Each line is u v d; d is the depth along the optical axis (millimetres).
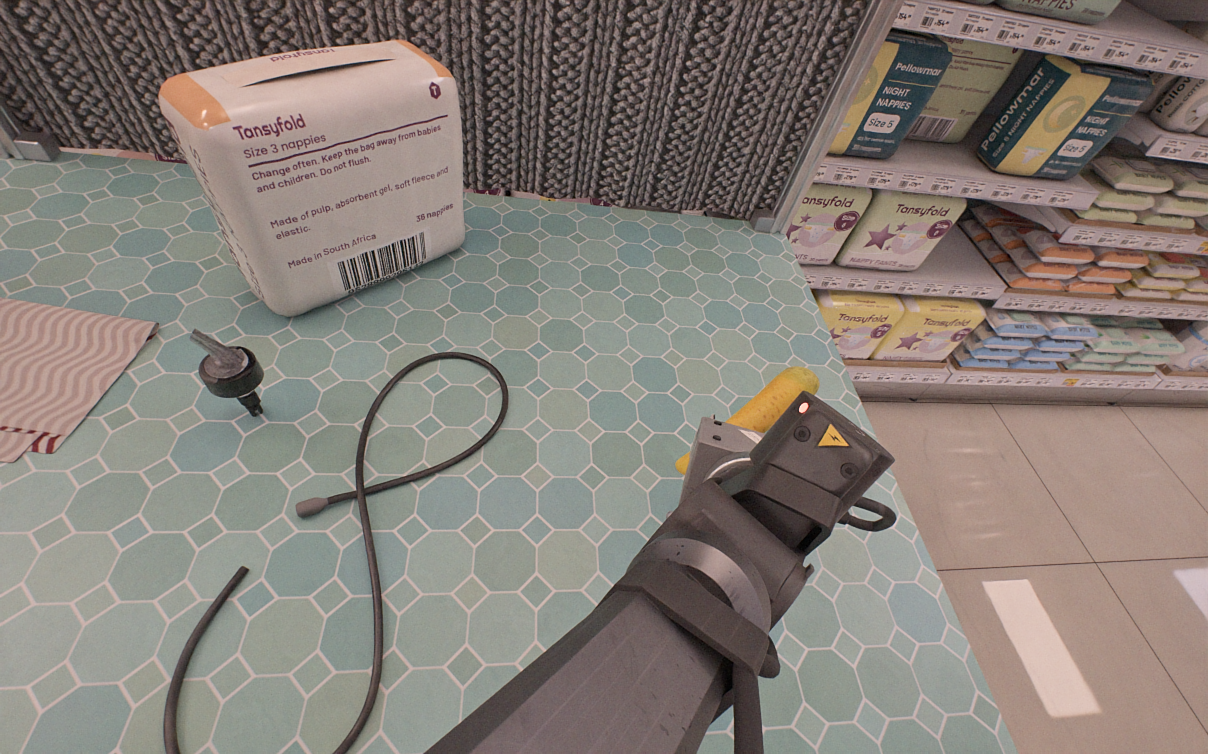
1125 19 1150
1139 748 1312
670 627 157
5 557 431
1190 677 1449
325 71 512
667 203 889
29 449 485
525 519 522
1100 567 1622
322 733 395
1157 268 1619
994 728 474
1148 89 1155
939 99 1251
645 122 775
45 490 467
